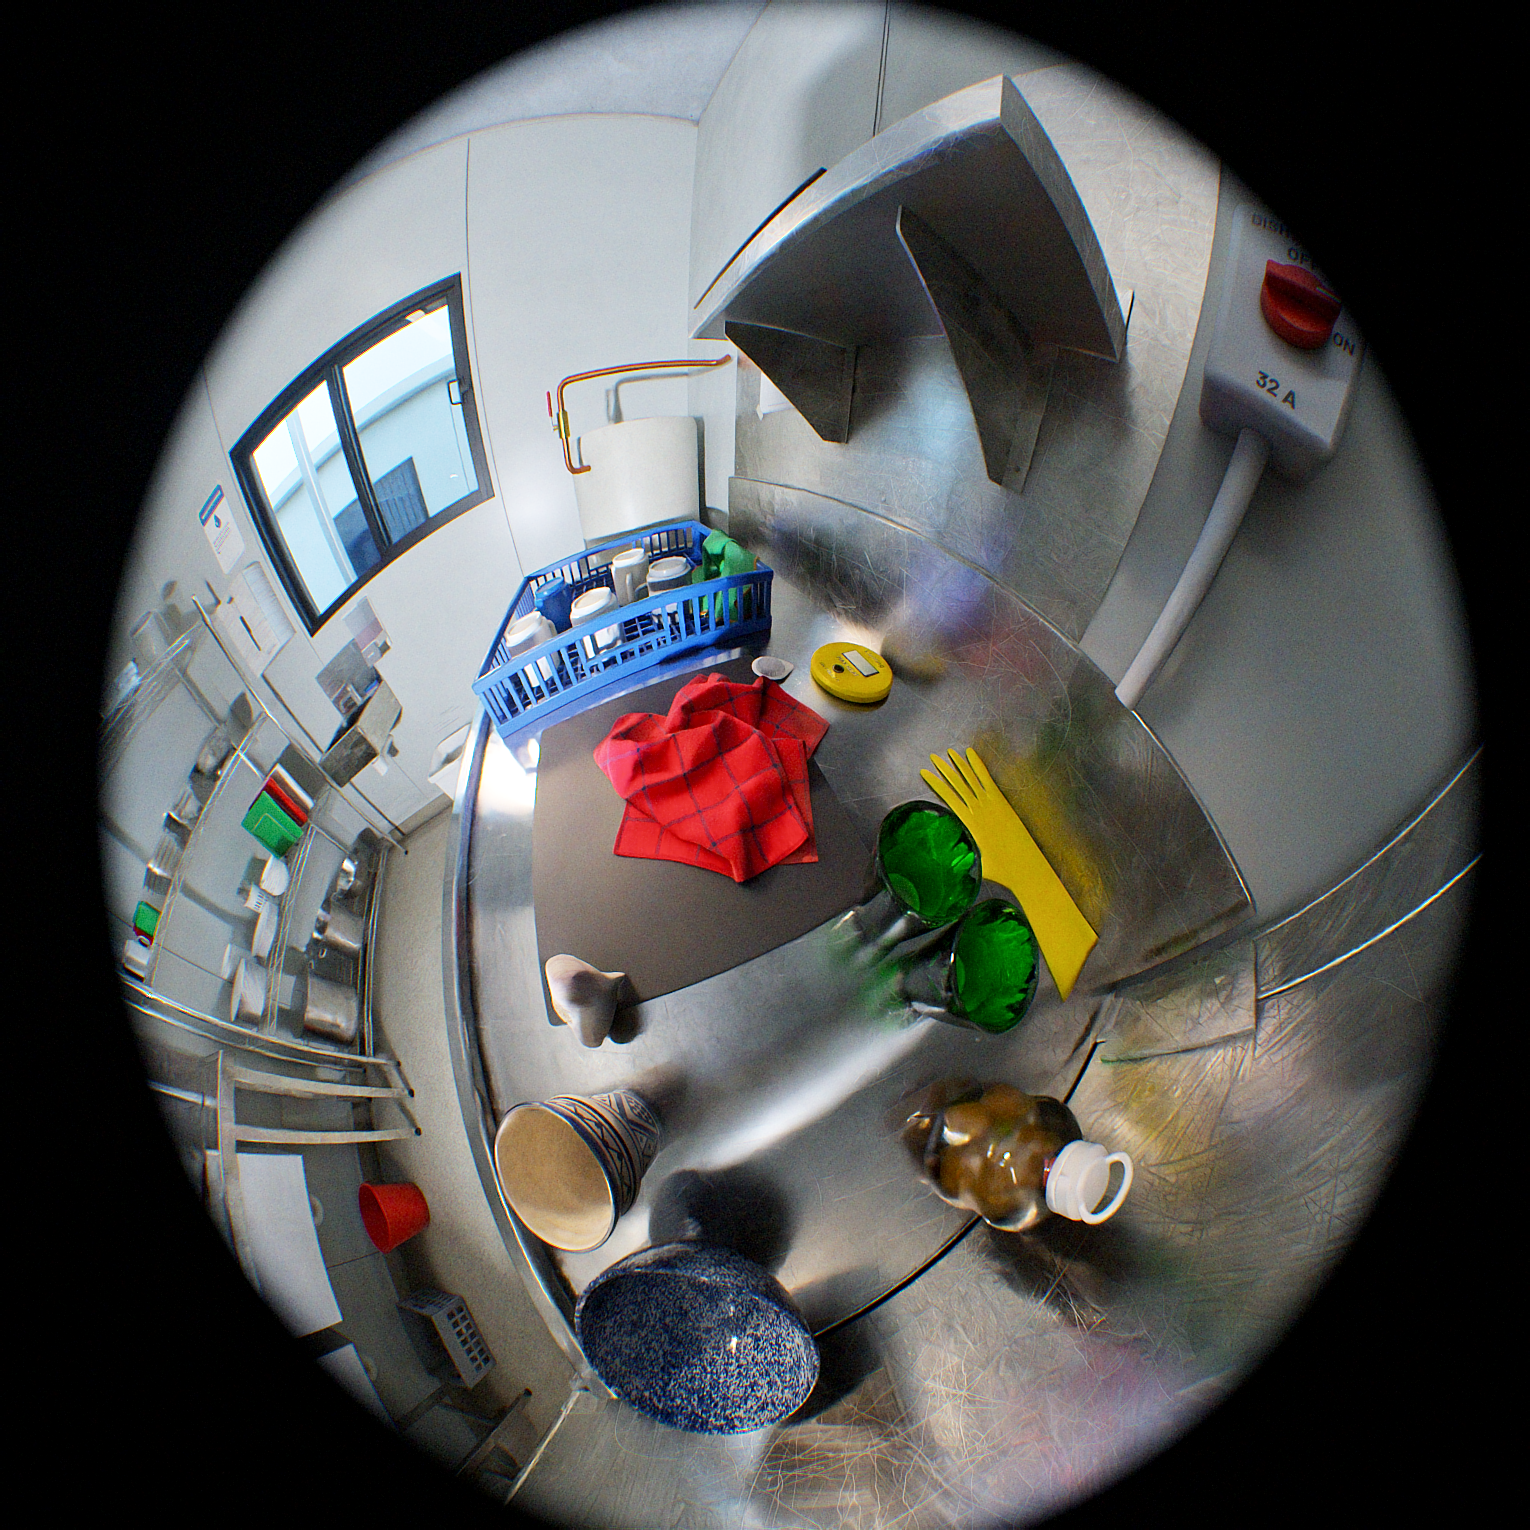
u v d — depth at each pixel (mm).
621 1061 177
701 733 323
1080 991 211
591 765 332
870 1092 182
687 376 657
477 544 640
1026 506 199
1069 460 133
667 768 318
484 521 605
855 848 302
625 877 265
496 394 310
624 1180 76
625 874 267
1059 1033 190
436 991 643
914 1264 80
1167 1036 87
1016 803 337
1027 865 300
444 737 976
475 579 719
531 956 208
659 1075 177
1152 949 164
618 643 433
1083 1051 172
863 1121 167
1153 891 167
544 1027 175
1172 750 144
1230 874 82
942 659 380
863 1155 150
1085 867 253
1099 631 189
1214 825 101
